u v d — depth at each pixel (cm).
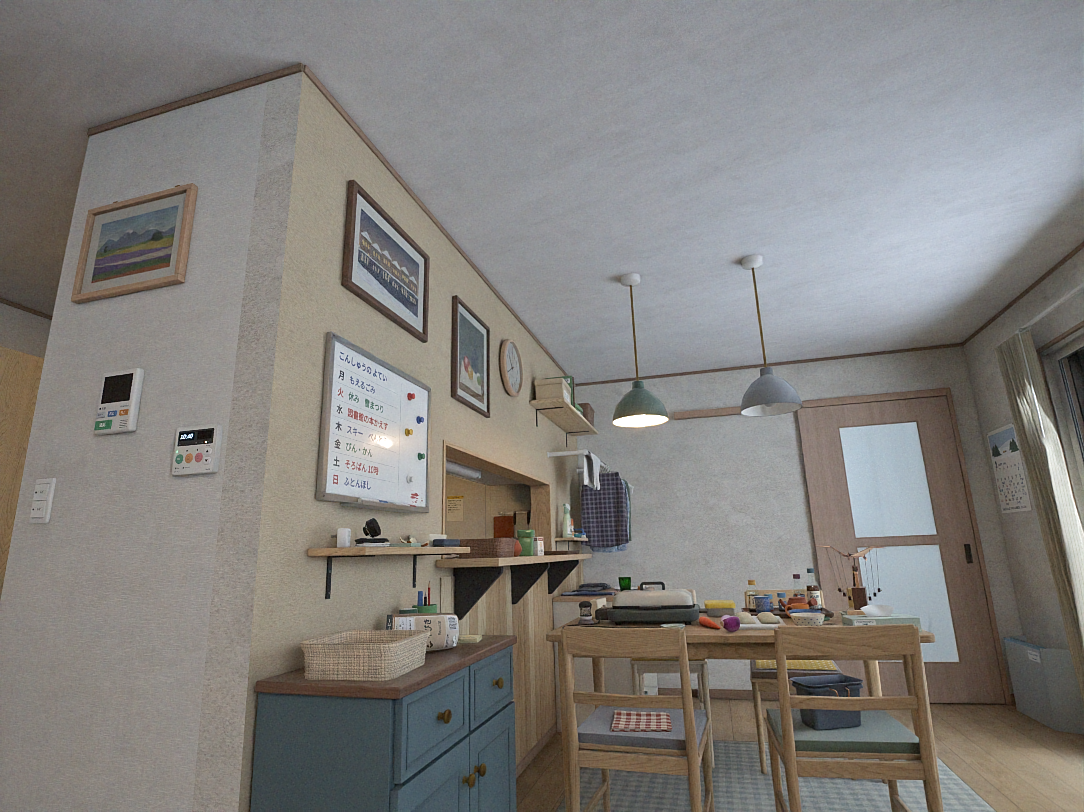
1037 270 302.5
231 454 138.6
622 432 466.4
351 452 167.0
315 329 158.2
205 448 138.8
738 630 223.9
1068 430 308.5
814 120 191.0
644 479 453.1
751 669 280.7
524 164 209.4
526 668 298.7
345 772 114.8
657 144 200.9
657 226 252.5
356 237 180.4
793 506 419.5
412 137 193.9
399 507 178.5
